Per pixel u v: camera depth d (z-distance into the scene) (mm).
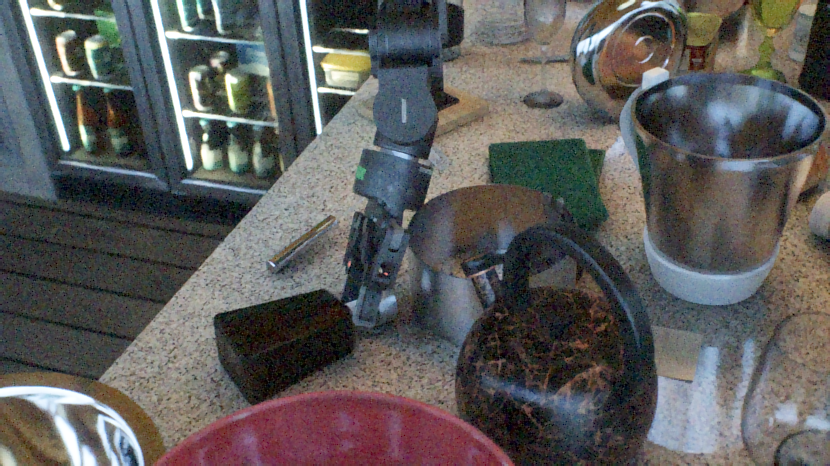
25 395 787
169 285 2646
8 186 3099
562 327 765
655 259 994
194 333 1002
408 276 1063
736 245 930
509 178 1185
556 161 1213
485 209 1069
